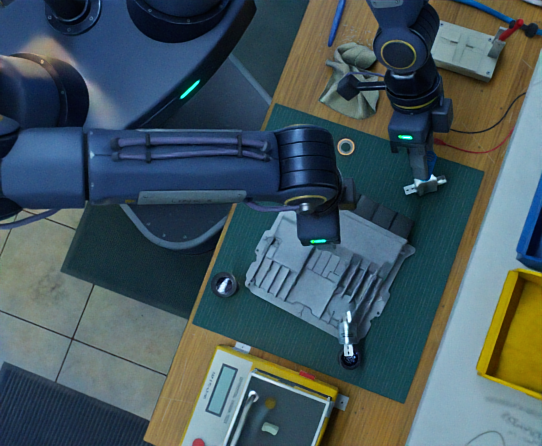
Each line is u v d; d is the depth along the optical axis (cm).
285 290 111.6
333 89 115.6
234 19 107.8
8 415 202.3
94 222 207.3
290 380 107.2
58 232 208.3
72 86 104.7
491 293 68.4
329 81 117.9
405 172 114.6
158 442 112.9
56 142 62.8
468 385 67.5
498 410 67.0
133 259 204.8
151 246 204.9
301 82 118.4
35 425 201.2
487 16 117.0
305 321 113.0
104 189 64.3
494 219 69.3
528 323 67.4
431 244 112.8
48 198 63.4
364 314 110.9
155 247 204.7
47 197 63.2
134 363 201.5
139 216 180.5
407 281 112.4
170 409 113.4
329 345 112.2
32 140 62.3
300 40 119.4
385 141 115.6
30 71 99.2
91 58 108.7
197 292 201.9
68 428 200.3
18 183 61.9
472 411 67.2
